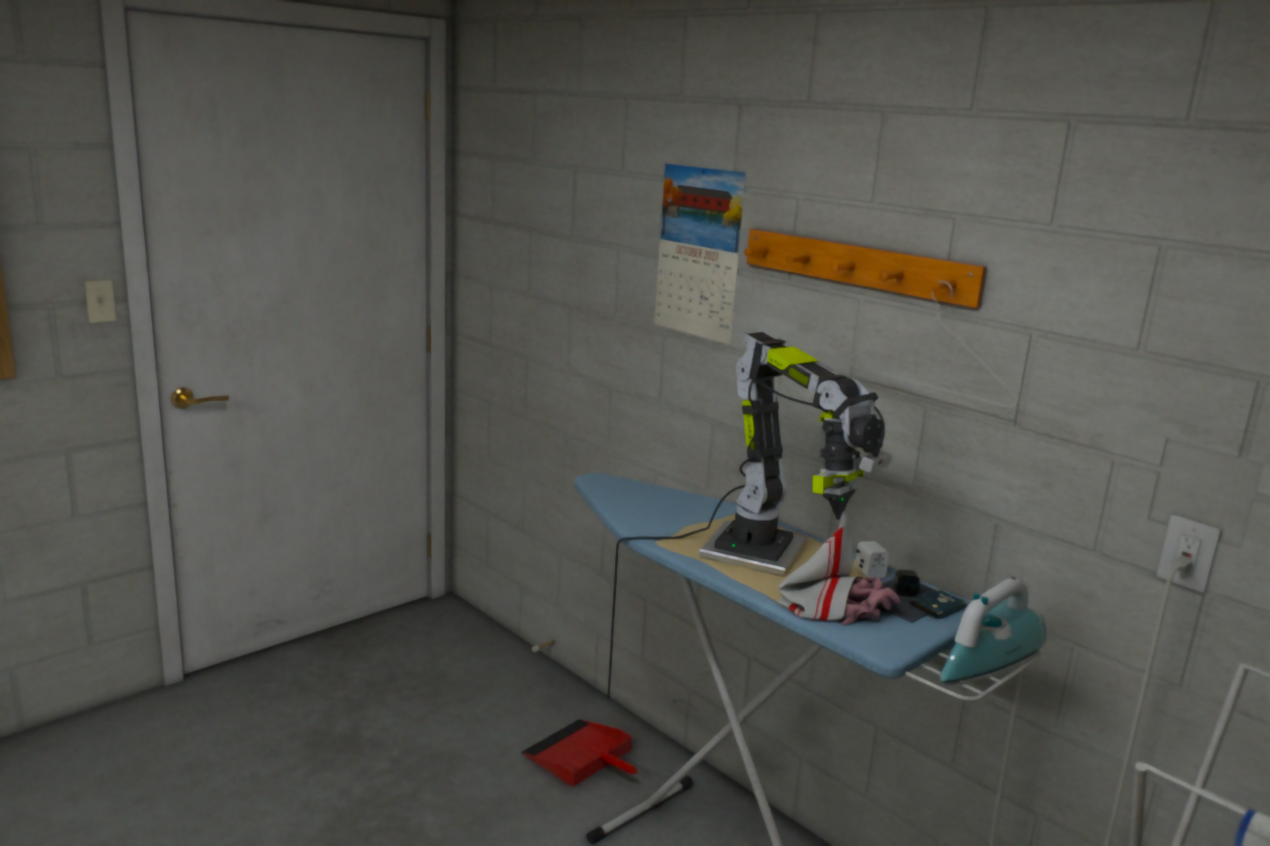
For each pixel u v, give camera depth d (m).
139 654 3.058
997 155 1.982
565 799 2.731
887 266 2.187
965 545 2.179
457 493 3.685
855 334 2.299
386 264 3.289
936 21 2.029
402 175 3.245
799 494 2.497
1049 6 1.862
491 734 2.991
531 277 3.145
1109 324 1.879
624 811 2.698
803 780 2.649
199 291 2.902
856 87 2.188
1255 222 1.677
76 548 2.850
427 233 3.362
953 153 2.049
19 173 2.518
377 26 3.040
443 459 3.632
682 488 2.802
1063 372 1.958
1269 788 1.809
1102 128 1.829
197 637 3.179
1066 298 1.929
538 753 2.909
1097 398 1.918
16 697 2.847
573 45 2.826
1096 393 1.917
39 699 2.890
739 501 2.194
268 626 3.342
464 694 3.183
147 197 2.741
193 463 3.023
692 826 2.657
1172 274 1.784
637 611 3.037
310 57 2.944
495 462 3.471
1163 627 1.899
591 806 2.710
